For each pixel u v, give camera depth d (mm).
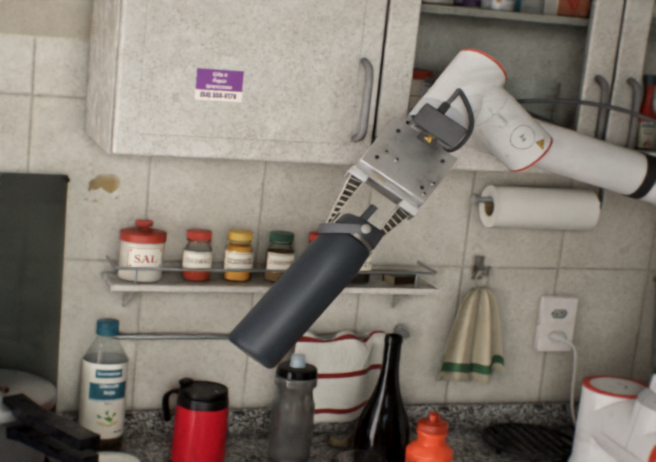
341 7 1888
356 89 1926
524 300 2441
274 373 2313
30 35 2040
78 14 2056
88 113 2057
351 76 1919
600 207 2350
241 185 2210
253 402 2314
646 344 2553
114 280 2105
